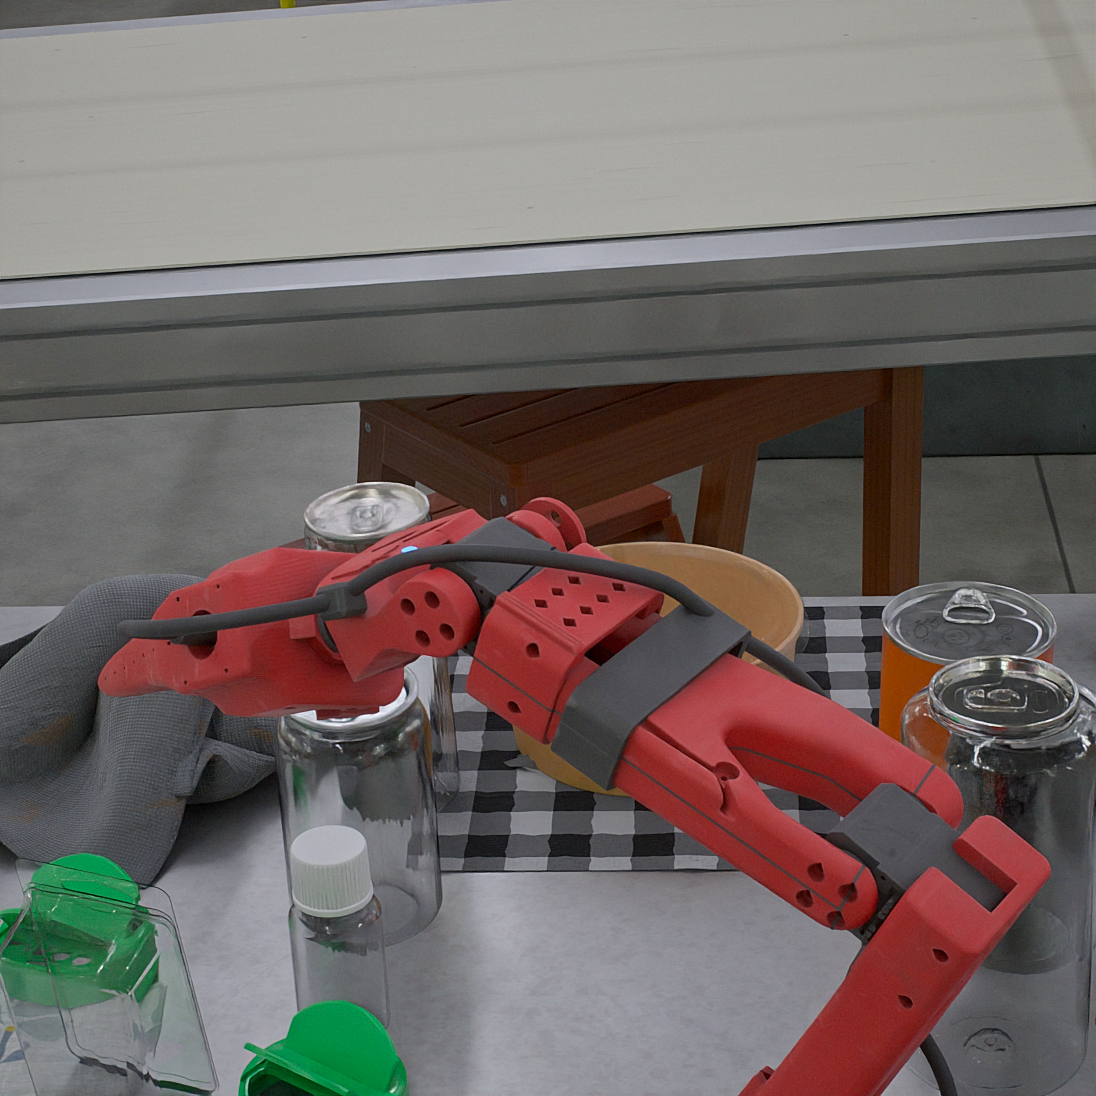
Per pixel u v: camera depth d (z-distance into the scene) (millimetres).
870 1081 708
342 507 1192
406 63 2048
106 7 5827
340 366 1644
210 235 1715
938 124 1788
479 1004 1093
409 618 741
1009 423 3472
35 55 2171
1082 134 1740
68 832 1216
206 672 784
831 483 3441
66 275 1680
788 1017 1077
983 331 1625
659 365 1633
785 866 699
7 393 1676
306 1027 1037
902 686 1135
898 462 2181
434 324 1629
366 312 1639
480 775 1257
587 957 1121
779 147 1774
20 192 1836
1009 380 3445
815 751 730
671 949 1124
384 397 1652
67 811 1235
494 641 727
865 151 1749
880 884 695
